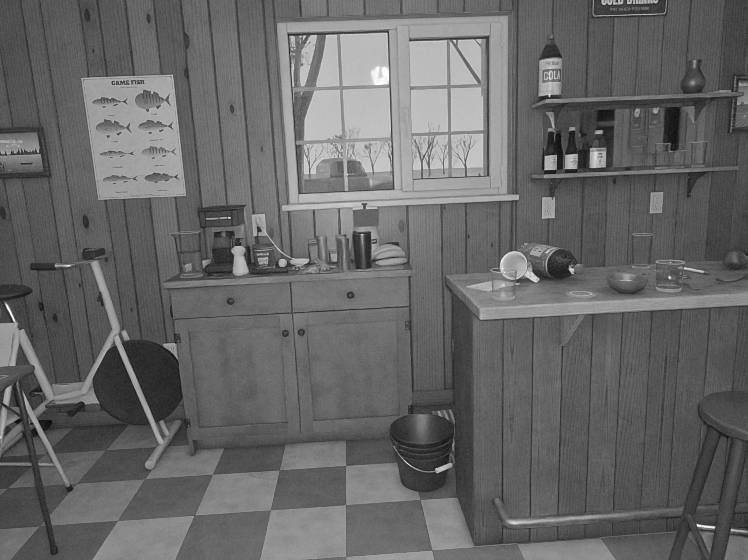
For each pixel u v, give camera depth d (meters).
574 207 2.938
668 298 1.602
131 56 2.682
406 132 2.827
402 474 2.292
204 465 2.556
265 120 2.769
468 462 1.957
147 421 2.709
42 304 2.896
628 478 1.903
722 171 2.942
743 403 1.477
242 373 2.571
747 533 1.606
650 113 2.855
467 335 1.861
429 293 2.989
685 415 1.867
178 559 1.923
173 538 2.039
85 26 2.640
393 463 2.500
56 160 2.754
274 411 2.616
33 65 2.663
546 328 1.780
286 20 2.731
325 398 2.617
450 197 2.874
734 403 1.479
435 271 2.966
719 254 3.032
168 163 2.782
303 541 1.990
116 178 2.782
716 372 1.842
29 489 2.416
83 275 2.873
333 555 1.909
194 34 2.673
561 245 2.975
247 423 2.621
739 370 1.845
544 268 1.916
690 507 1.626
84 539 2.055
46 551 1.997
